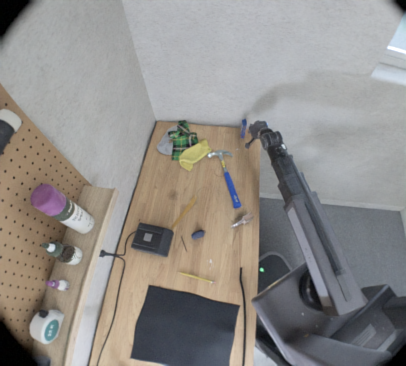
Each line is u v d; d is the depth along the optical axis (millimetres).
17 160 405
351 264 1725
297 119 1165
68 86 555
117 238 952
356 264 1724
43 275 495
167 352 741
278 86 1002
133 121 998
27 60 409
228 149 1178
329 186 1733
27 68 414
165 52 918
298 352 529
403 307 571
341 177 1598
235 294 843
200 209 1013
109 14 680
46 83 477
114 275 873
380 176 1517
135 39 874
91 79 651
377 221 1900
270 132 876
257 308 705
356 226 1882
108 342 753
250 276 875
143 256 912
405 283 1625
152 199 1038
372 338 625
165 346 751
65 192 566
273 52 862
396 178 1510
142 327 780
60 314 465
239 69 952
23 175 424
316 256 628
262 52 869
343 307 556
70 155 602
